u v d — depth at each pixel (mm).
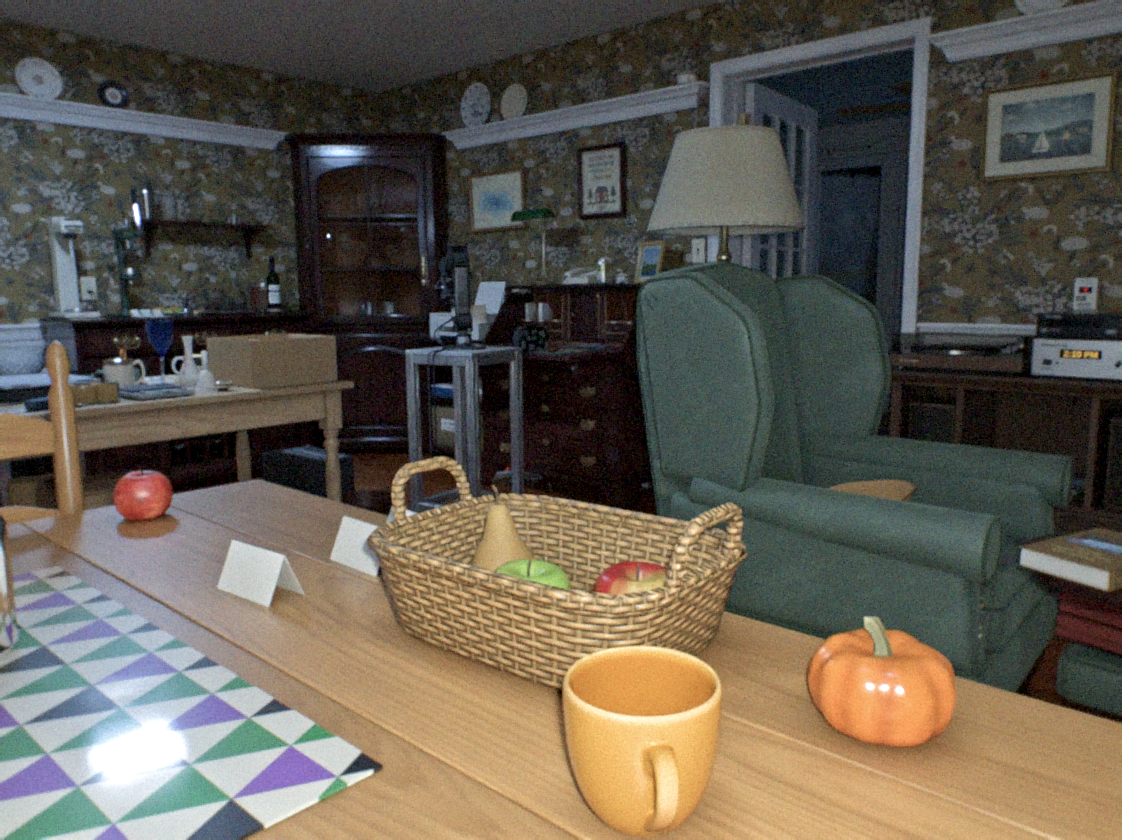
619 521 814
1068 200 3069
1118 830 469
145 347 4241
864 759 542
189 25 4189
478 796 507
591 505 838
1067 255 3091
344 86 5472
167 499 1134
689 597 638
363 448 5666
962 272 3338
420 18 4117
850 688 550
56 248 4194
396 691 640
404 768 537
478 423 3442
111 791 510
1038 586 1832
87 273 4446
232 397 2532
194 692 635
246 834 469
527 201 4866
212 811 489
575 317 4392
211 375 2665
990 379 2834
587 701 509
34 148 4218
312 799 500
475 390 3420
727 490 1812
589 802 471
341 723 594
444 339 4906
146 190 4507
